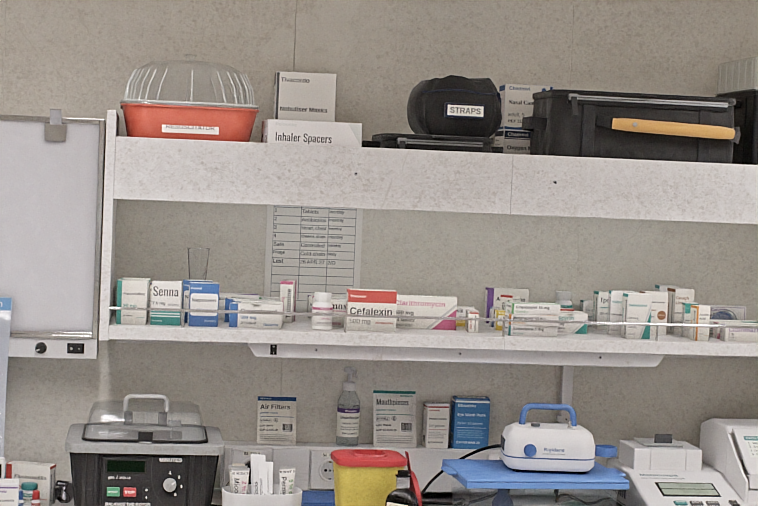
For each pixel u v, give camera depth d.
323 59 3.511
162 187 3.101
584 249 3.607
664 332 3.388
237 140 3.167
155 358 3.494
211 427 3.339
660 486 3.311
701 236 3.642
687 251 3.640
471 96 3.270
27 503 3.190
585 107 3.238
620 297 3.360
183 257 3.486
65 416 3.474
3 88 3.422
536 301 3.598
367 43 3.522
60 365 3.467
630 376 3.642
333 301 3.278
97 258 3.344
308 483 3.493
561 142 3.242
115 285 3.469
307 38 3.504
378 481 3.128
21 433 3.463
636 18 3.601
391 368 3.566
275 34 3.494
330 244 3.527
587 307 3.553
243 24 3.483
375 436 3.534
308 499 3.412
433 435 3.533
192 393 3.509
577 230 3.602
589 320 3.555
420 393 3.578
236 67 3.486
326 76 3.340
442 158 3.172
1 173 3.313
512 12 3.562
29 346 3.334
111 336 3.103
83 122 3.326
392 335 3.178
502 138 3.481
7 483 3.022
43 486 3.278
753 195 3.263
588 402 3.631
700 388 3.666
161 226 3.476
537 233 3.590
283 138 3.157
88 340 3.350
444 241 3.563
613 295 3.359
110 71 3.450
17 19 3.418
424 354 3.223
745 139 3.371
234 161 3.117
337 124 3.174
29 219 3.326
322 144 3.171
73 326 3.349
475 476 3.171
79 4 3.434
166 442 3.115
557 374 3.618
